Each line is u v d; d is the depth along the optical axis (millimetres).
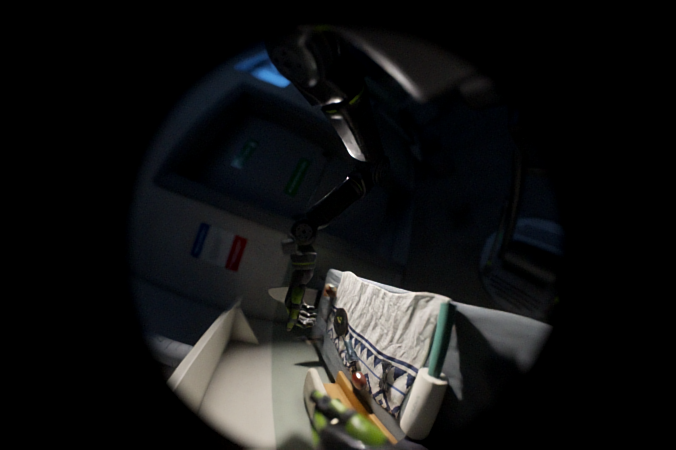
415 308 223
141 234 307
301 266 277
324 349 442
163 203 380
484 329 115
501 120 550
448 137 1096
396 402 158
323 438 58
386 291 304
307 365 410
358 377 231
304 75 100
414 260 1164
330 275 629
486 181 704
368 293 356
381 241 1389
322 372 393
